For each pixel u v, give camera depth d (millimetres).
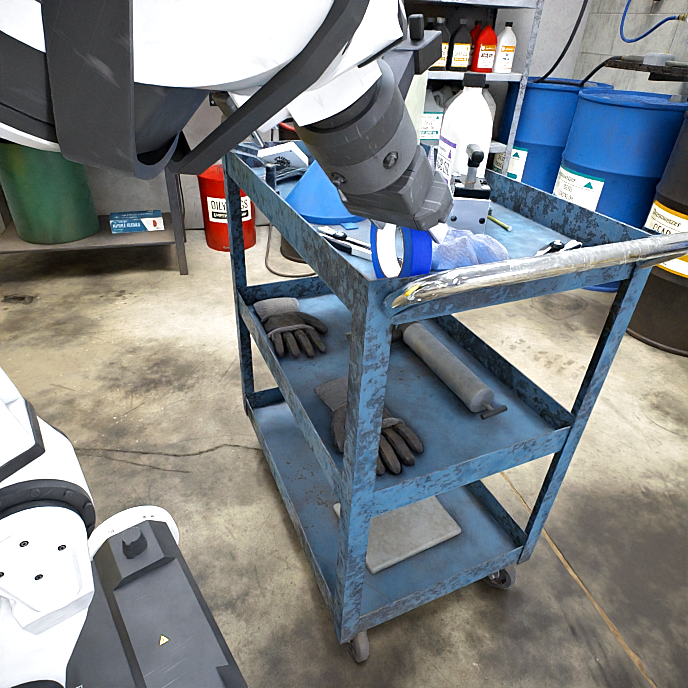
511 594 1164
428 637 1073
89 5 98
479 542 1123
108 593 933
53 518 528
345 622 891
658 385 1893
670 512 1388
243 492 1375
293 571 1186
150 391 1720
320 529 1132
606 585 1194
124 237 2414
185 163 168
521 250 773
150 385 1747
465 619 1109
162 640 860
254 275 2527
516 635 1085
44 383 1729
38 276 2404
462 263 676
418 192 460
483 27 2856
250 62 130
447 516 1159
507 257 714
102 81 107
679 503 1416
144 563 956
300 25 132
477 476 823
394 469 816
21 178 2125
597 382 817
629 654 1065
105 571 962
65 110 112
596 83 2909
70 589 577
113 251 2693
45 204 2199
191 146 2764
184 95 138
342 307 1303
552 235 837
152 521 1046
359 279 537
